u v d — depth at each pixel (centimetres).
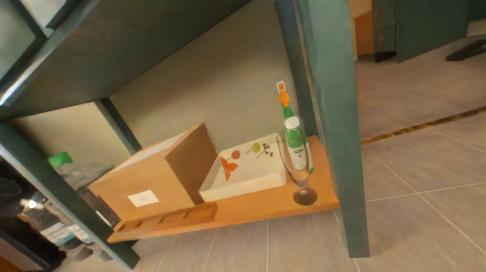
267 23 50.0
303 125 56.2
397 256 32.9
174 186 46.4
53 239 74.9
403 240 34.6
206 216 40.7
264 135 67.2
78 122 83.0
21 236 77.6
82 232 63.9
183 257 56.2
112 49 35.3
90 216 53.6
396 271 31.2
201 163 57.8
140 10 27.8
